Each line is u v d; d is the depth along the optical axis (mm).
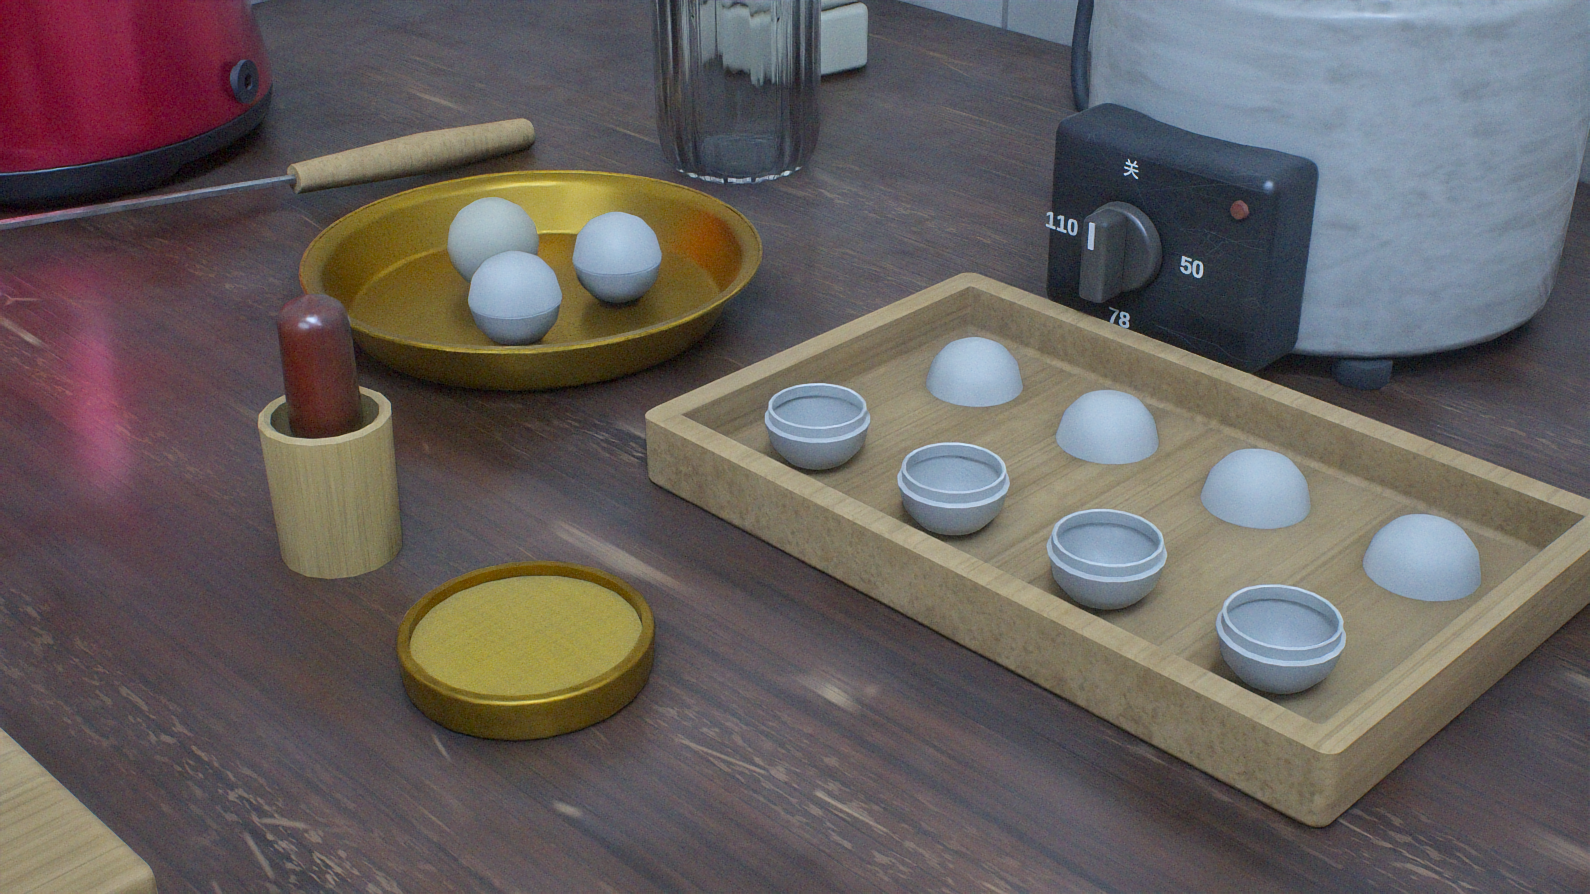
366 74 884
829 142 805
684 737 455
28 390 610
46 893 335
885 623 496
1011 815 430
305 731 457
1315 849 420
